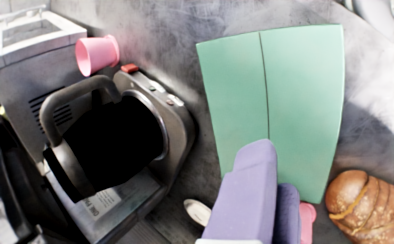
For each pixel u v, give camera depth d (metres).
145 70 0.297
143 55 0.283
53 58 0.310
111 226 0.272
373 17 0.344
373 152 0.126
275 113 0.152
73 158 0.190
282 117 0.149
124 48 0.306
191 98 0.262
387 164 0.117
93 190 0.212
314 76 0.115
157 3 0.215
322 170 0.142
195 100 0.259
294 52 0.117
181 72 0.251
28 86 0.288
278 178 0.181
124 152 0.230
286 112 0.145
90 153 0.203
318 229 0.214
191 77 0.244
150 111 0.277
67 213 0.256
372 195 0.113
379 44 0.088
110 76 0.385
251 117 0.171
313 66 0.112
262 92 0.151
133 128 0.246
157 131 0.278
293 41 0.114
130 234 0.429
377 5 0.309
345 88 0.128
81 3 0.334
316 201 0.159
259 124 0.168
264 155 0.094
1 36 0.255
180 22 0.210
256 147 0.106
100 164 0.209
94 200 0.293
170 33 0.228
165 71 0.269
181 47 0.229
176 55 0.241
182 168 0.368
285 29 0.113
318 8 0.112
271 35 0.122
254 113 0.166
